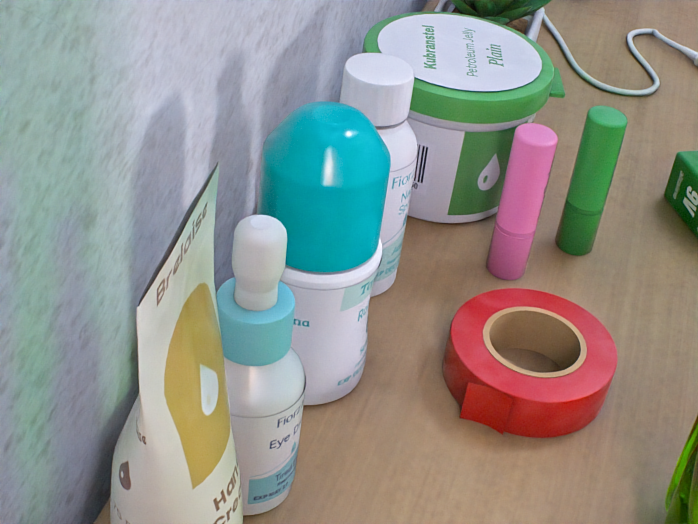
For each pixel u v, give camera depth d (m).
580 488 0.384
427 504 0.372
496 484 0.382
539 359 0.435
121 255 0.362
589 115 0.456
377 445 0.391
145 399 0.243
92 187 0.326
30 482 0.336
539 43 0.655
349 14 0.573
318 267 0.366
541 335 0.433
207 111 0.405
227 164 0.446
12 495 0.325
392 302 0.453
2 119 0.262
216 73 0.403
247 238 0.307
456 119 0.458
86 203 0.324
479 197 0.491
